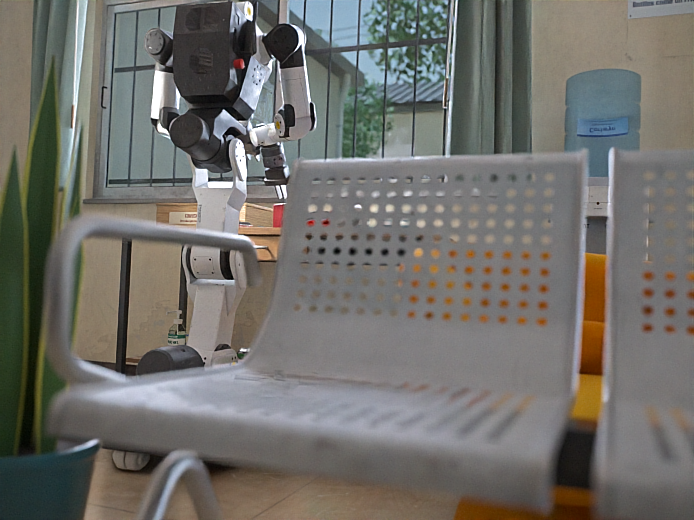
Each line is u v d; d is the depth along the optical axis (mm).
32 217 1268
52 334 792
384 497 1827
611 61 2733
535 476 559
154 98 2397
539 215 1098
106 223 861
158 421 701
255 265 1222
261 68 2292
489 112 2732
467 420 724
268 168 2653
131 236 910
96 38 3722
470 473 581
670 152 1065
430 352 1060
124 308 2820
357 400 878
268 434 656
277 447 648
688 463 570
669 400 900
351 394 874
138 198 3609
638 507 532
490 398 899
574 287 1043
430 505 1777
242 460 658
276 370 1089
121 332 2817
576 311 1030
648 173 2664
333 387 932
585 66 2769
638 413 831
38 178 1276
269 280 3242
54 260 795
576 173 1096
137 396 776
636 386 932
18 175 1153
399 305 1136
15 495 1101
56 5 3569
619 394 926
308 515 1665
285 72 2267
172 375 938
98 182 3720
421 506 1766
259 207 2902
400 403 819
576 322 1023
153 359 1939
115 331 3553
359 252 1190
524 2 2753
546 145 2809
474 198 1144
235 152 2210
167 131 2416
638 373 946
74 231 813
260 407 742
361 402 812
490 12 2750
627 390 929
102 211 3622
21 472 1098
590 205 2390
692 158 1042
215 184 2307
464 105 2810
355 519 1651
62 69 3532
